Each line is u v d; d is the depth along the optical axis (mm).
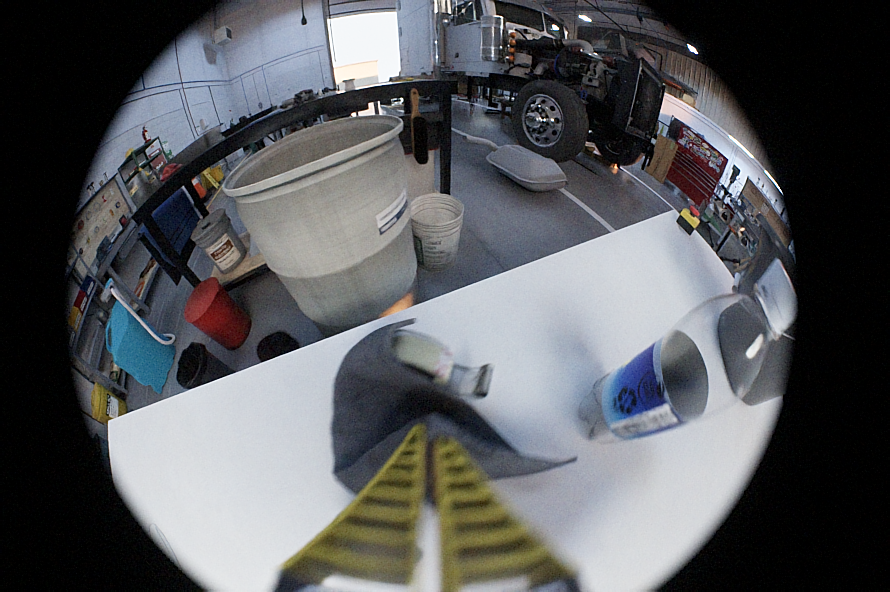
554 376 212
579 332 239
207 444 156
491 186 2002
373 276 713
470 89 3315
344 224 524
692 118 2864
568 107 1463
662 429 87
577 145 1713
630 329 235
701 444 116
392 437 126
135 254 1338
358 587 88
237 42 2379
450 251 1263
